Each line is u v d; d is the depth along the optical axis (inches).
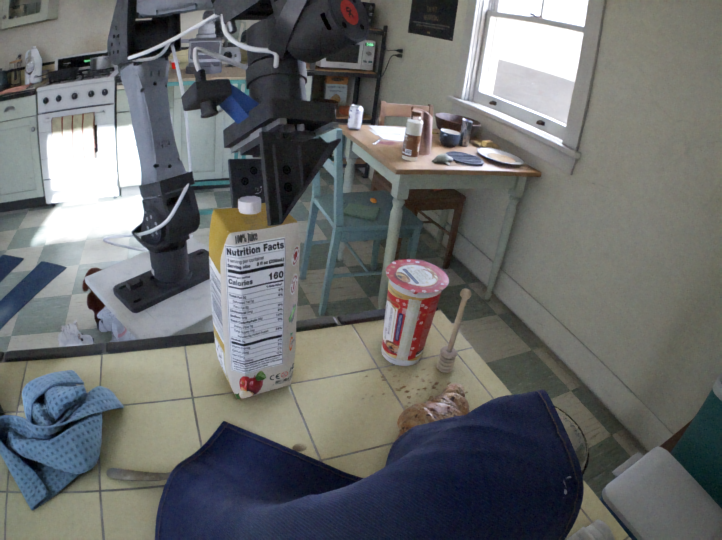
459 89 101.92
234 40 15.77
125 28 18.79
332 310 87.04
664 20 49.78
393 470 10.08
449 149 84.37
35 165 101.86
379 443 17.20
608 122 65.50
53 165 103.95
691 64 47.68
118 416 16.03
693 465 34.42
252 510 10.22
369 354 21.85
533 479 9.16
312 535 8.47
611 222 68.15
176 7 17.71
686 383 54.73
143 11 18.71
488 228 99.97
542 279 85.45
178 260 25.51
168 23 21.13
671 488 30.29
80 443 13.05
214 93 14.39
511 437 10.13
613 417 67.87
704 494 29.19
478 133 99.08
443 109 110.55
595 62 64.86
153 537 11.91
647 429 60.96
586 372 74.62
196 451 15.23
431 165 73.16
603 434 64.38
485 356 80.13
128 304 23.75
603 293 71.12
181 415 16.86
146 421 16.18
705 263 51.36
